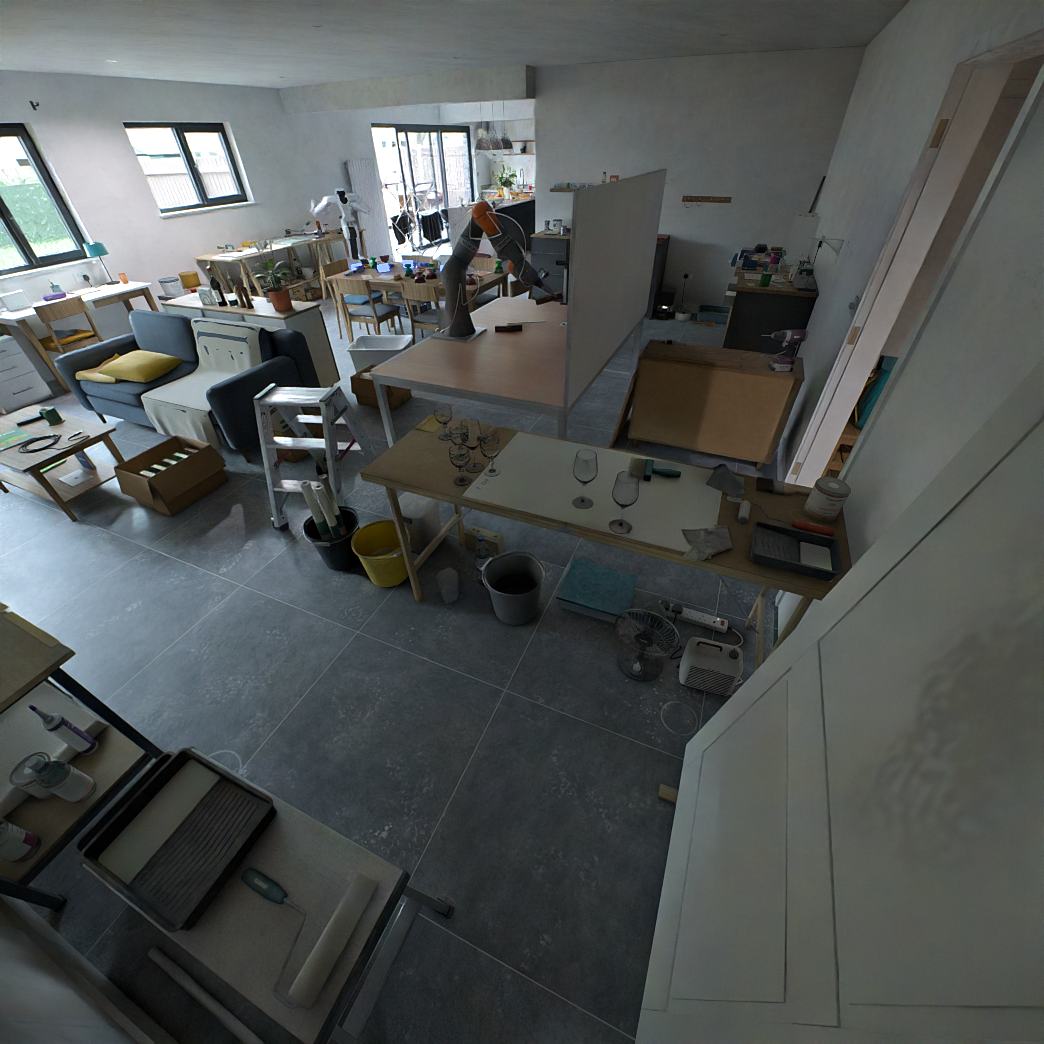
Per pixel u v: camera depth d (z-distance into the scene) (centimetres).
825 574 133.3
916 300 338.4
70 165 452.3
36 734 162.2
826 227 391.0
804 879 77.6
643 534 152.8
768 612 226.5
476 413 397.3
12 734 162.2
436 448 198.0
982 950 45.7
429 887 145.0
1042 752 47.7
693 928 110.7
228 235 613.4
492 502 167.8
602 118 527.3
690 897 119.3
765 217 523.6
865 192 272.3
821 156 474.1
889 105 264.3
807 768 89.9
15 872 130.7
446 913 138.0
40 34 294.0
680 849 139.2
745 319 374.7
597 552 261.8
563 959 131.2
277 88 620.9
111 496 313.8
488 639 217.7
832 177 430.7
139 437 378.2
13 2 231.5
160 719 189.5
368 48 395.4
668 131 511.2
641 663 202.0
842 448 289.7
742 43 406.9
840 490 149.6
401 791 167.1
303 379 364.0
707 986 94.2
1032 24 114.1
